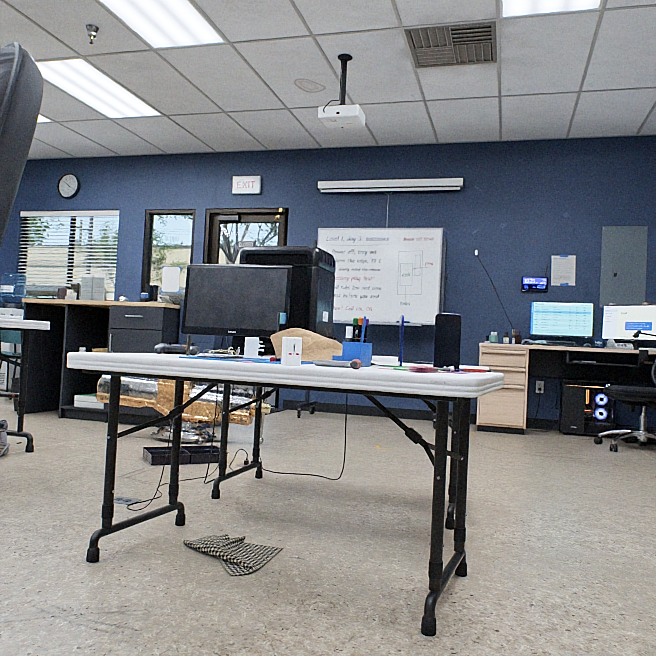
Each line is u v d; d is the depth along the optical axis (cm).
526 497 303.6
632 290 581.1
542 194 606.5
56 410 536.5
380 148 651.5
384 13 396.3
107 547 201.5
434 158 636.0
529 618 162.9
